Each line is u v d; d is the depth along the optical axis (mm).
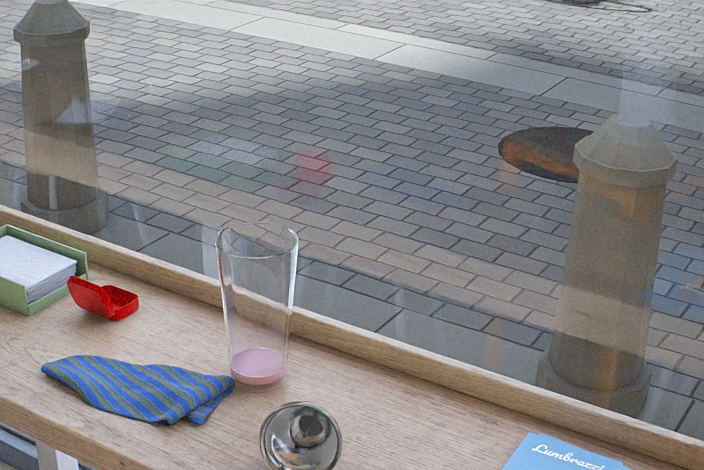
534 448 1107
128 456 1088
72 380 1180
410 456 1102
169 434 1123
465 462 1095
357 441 1123
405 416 1164
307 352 1270
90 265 1442
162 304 1358
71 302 1355
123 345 1271
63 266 1367
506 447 1118
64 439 1131
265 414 1160
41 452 1524
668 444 1088
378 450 1110
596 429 1127
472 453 1109
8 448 1914
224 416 1154
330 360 1257
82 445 1118
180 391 1163
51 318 1319
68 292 1371
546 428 1149
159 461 1082
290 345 1283
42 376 1207
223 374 1225
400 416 1163
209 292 1351
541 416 1158
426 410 1174
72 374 1188
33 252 1400
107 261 1430
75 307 1344
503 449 1115
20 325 1302
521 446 1110
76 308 1342
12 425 1175
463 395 1201
